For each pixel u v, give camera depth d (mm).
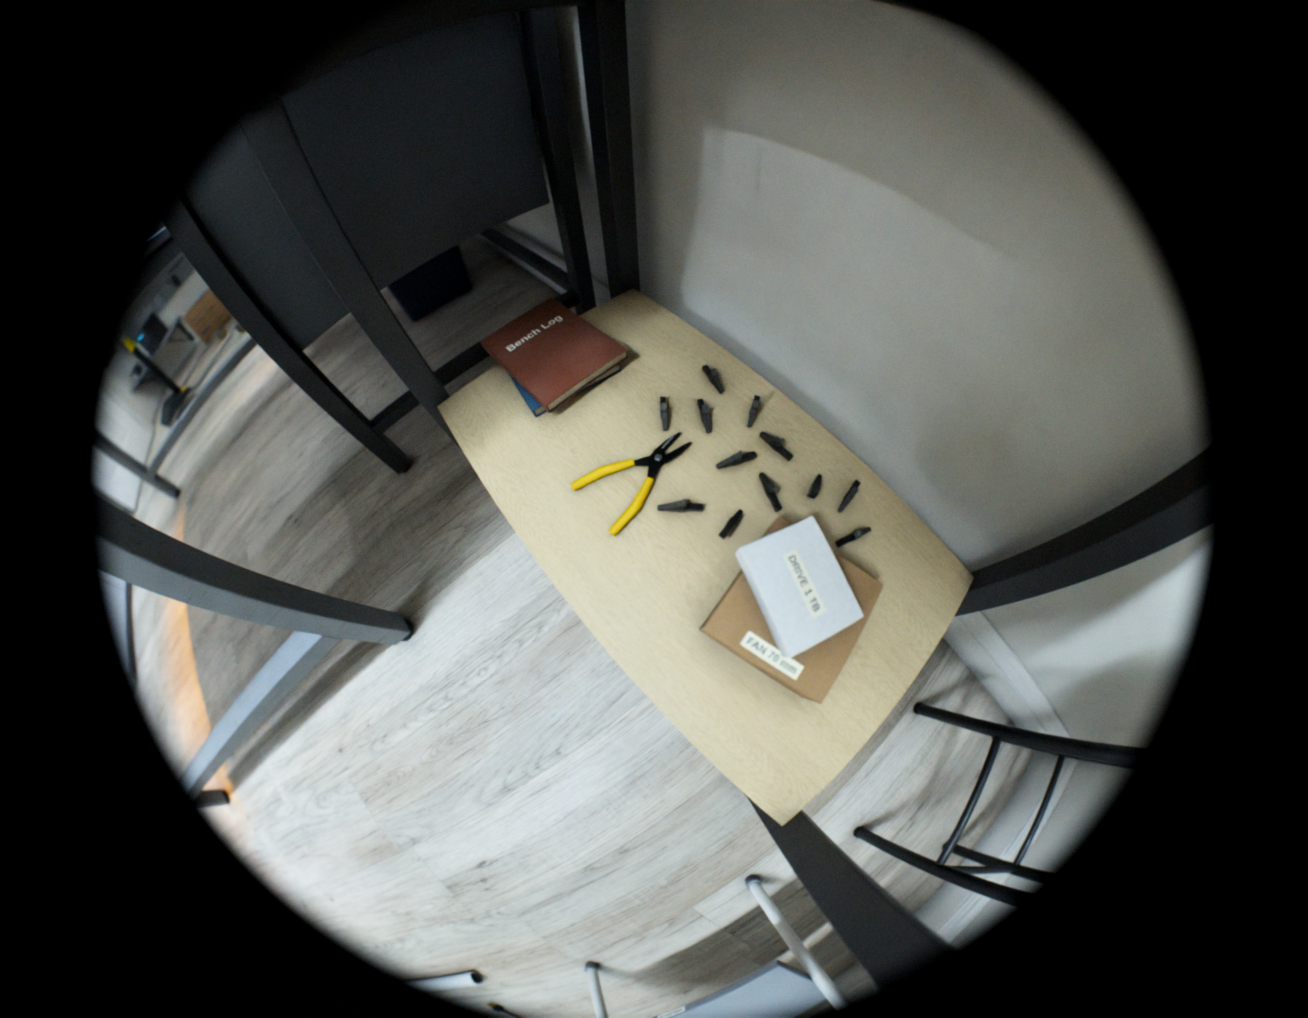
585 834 450
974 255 224
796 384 569
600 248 730
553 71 324
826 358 482
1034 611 359
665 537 436
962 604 406
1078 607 278
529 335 545
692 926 347
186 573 167
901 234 274
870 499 451
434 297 999
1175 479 98
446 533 702
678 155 403
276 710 488
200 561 196
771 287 473
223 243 198
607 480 470
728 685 360
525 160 462
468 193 449
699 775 503
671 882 402
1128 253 84
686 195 456
